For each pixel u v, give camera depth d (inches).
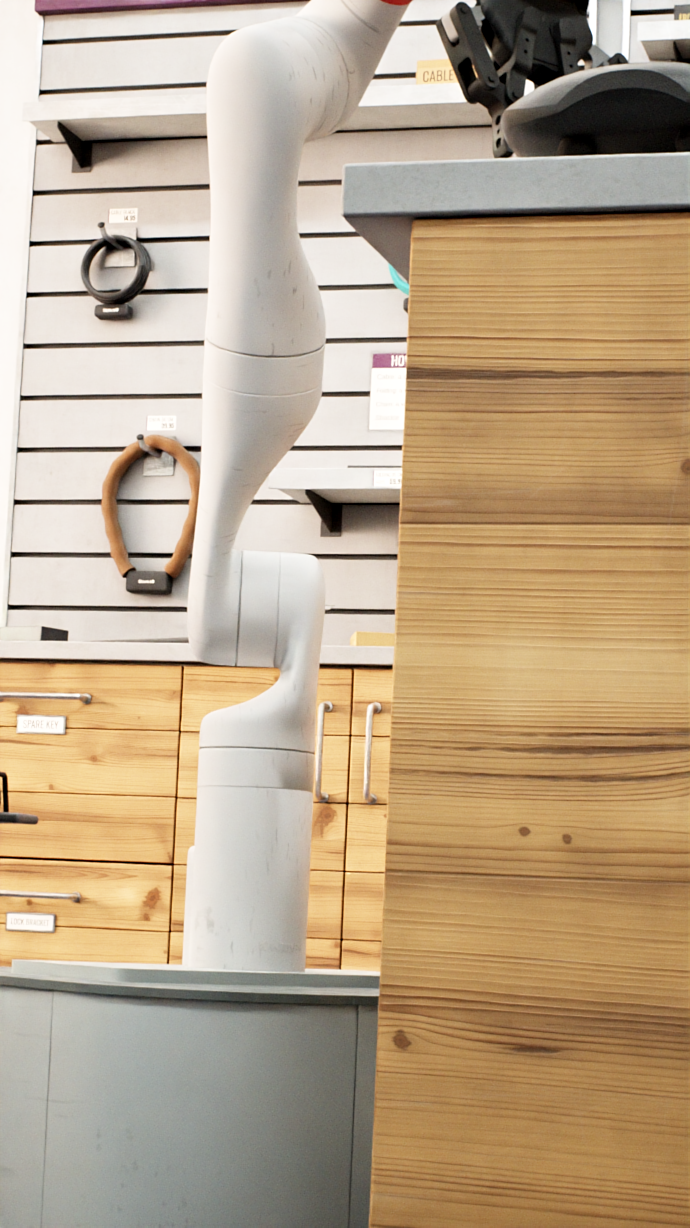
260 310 77.17
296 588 81.37
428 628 53.77
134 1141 71.05
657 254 53.40
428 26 192.30
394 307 190.47
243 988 74.50
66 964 77.22
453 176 54.59
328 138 193.36
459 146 190.58
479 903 52.82
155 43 197.98
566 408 53.53
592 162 53.83
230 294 77.37
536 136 57.60
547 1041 52.13
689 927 51.65
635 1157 51.40
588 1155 51.65
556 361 53.70
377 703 171.48
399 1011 53.00
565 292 53.82
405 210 54.78
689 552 52.52
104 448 195.77
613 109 56.40
